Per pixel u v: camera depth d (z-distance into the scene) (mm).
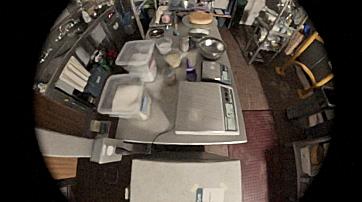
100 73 1646
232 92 541
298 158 904
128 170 1162
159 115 533
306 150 839
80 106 1114
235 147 1258
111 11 1502
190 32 822
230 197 395
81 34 1109
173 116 529
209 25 705
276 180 1024
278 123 1376
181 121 435
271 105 1508
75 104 1039
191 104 467
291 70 1859
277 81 1716
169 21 946
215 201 392
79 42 1015
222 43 675
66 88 963
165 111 541
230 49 2070
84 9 1225
